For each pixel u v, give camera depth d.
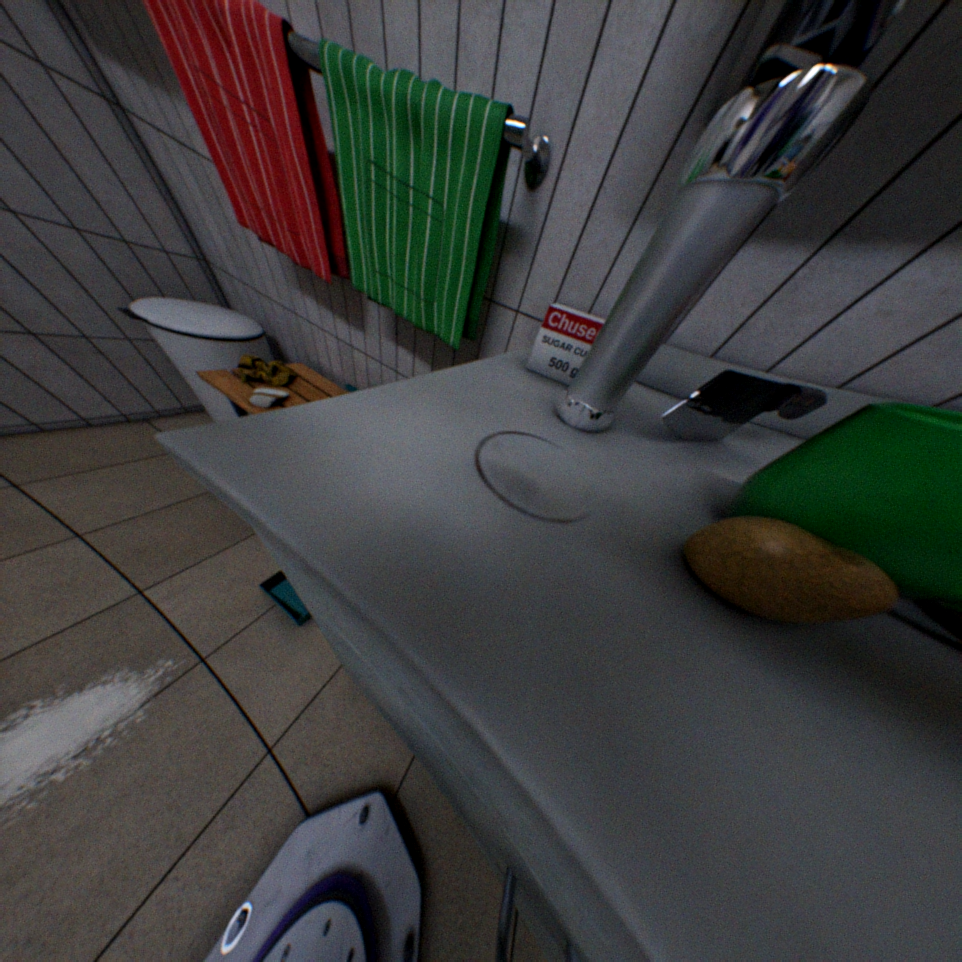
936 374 0.370
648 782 0.080
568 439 0.235
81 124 0.895
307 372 1.039
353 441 0.155
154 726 0.622
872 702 0.121
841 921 0.078
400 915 0.519
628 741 0.085
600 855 0.069
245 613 0.770
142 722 0.624
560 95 0.407
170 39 0.599
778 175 0.149
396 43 0.486
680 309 0.188
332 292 0.831
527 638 0.097
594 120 0.399
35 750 0.598
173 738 0.615
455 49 0.449
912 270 0.346
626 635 0.109
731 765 0.089
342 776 0.614
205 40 0.556
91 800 0.569
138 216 0.990
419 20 0.461
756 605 0.121
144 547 0.847
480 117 0.382
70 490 0.935
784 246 0.368
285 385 0.942
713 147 0.155
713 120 0.160
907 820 0.096
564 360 0.346
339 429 0.160
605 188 0.417
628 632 0.110
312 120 0.542
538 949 0.565
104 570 0.794
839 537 0.132
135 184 0.968
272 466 0.127
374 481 0.136
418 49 0.473
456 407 0.225
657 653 0.107
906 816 0.097
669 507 0.191
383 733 0.665
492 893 0.579
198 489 1.017
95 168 0.923
